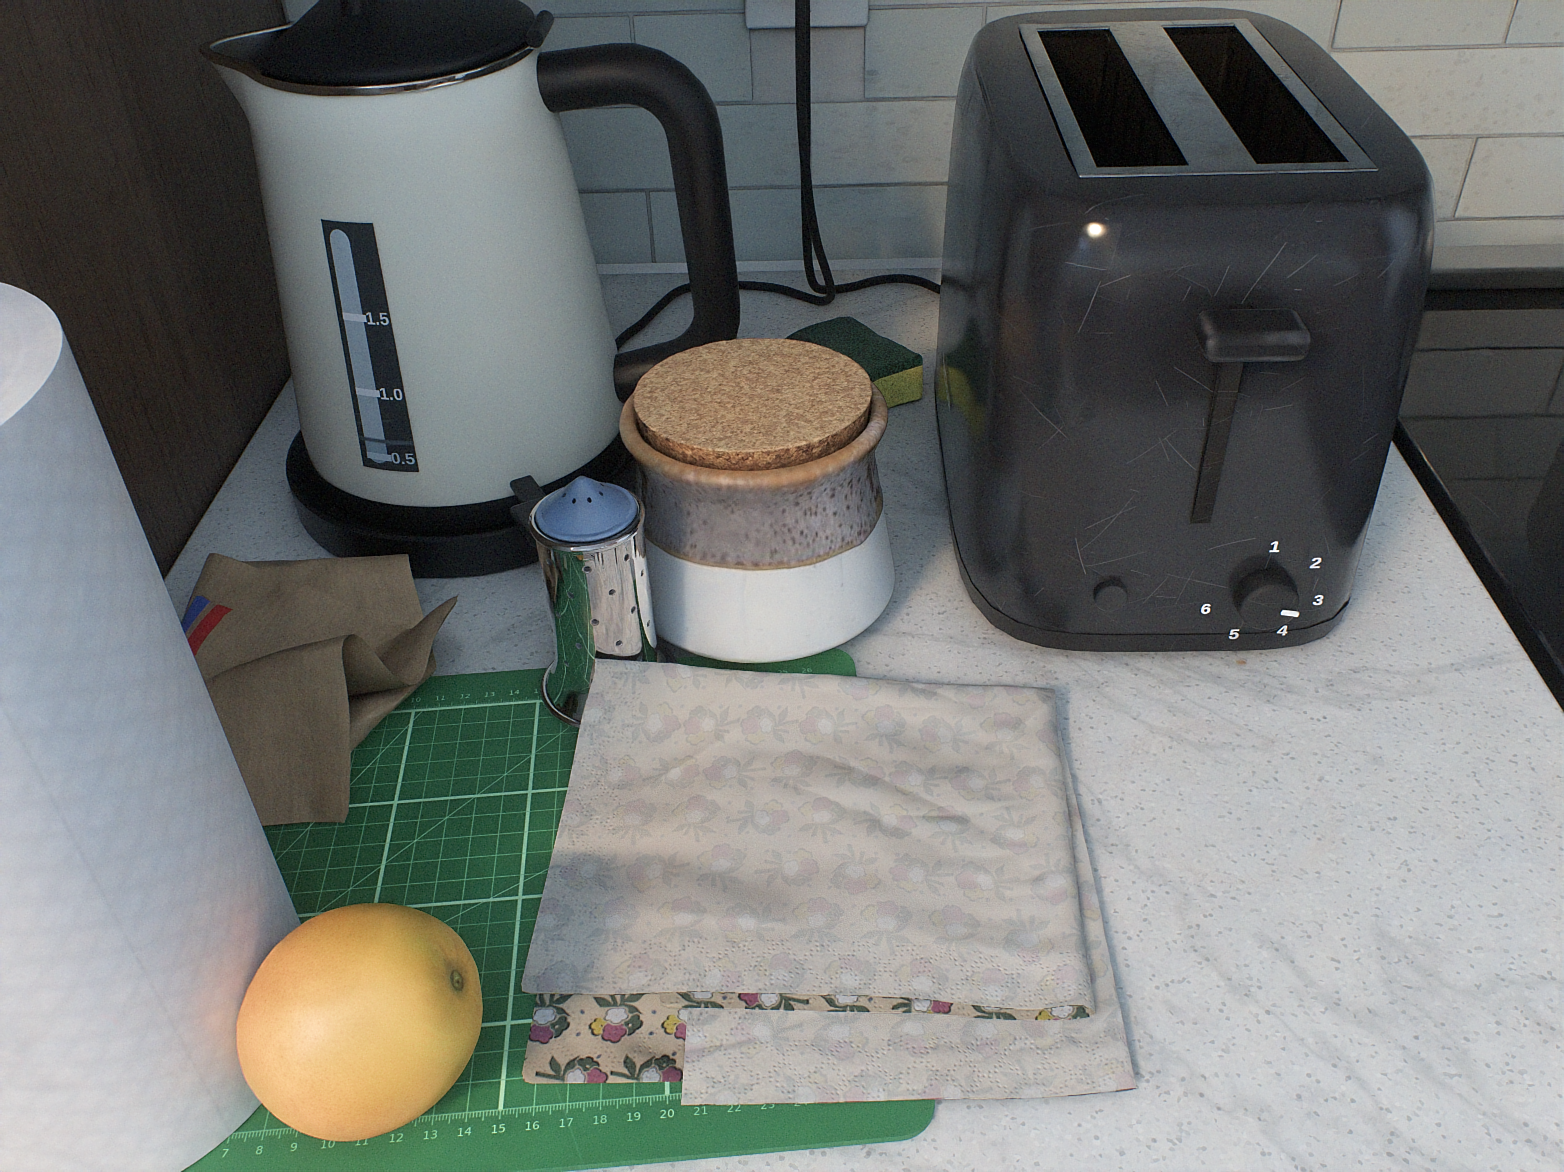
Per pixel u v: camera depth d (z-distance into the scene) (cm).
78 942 33.0
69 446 29.6
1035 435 49.9
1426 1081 40.3
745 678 52.8
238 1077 39.3
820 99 79.7
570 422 60.9
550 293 57.9
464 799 50.2
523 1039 42.1
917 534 62.9
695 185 57.6
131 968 34.5
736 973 43.2
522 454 59.9
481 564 60.9
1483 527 61.3
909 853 47.0
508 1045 41.9
